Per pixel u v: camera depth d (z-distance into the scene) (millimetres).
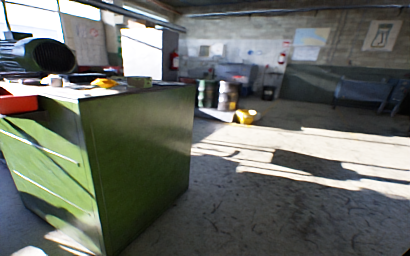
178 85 1028
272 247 1049
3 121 905
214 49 6320
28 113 635
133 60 3719
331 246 1071
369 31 4699
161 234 1094
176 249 1010
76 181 769
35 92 657
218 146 2322
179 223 1176
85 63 4645
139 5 5500
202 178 1656
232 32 6144
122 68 4848
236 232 1133
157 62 3488
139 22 3471
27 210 1207
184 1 5489
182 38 6975
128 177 874
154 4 5596
